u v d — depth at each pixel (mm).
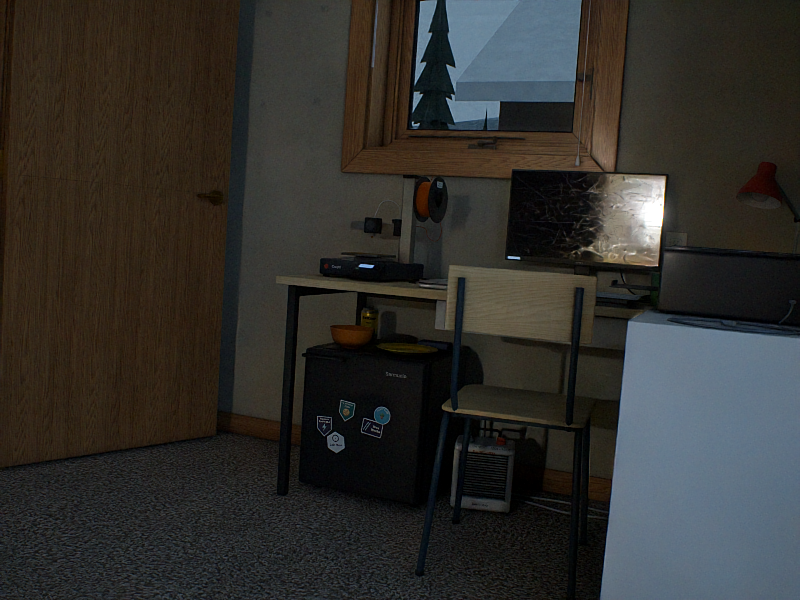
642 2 2749
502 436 3021
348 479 2688
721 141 2674
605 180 2690
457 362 2092
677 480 1441
